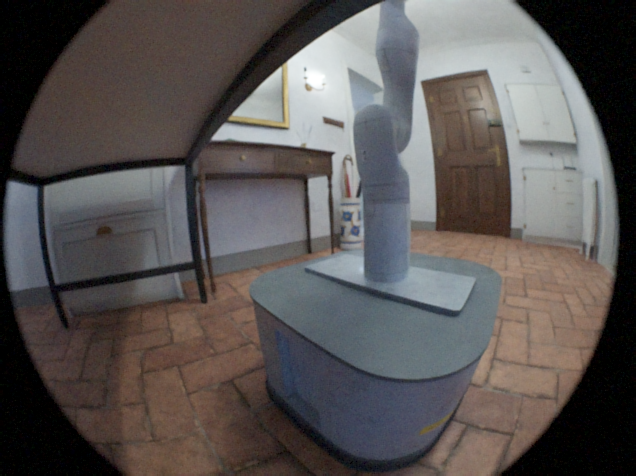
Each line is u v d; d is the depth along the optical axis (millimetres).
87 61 97
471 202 2216
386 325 254
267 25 187
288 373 343
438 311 261
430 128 2445
